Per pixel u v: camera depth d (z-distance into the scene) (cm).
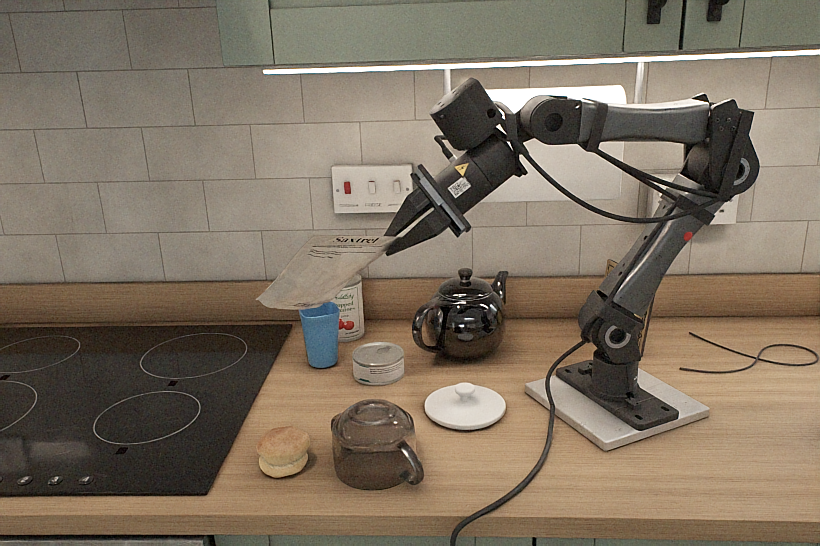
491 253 138.4
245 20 96.4
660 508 87.0
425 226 92.6
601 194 108.5
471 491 91.1
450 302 120.5
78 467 98.2
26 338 139.0
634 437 99.7
